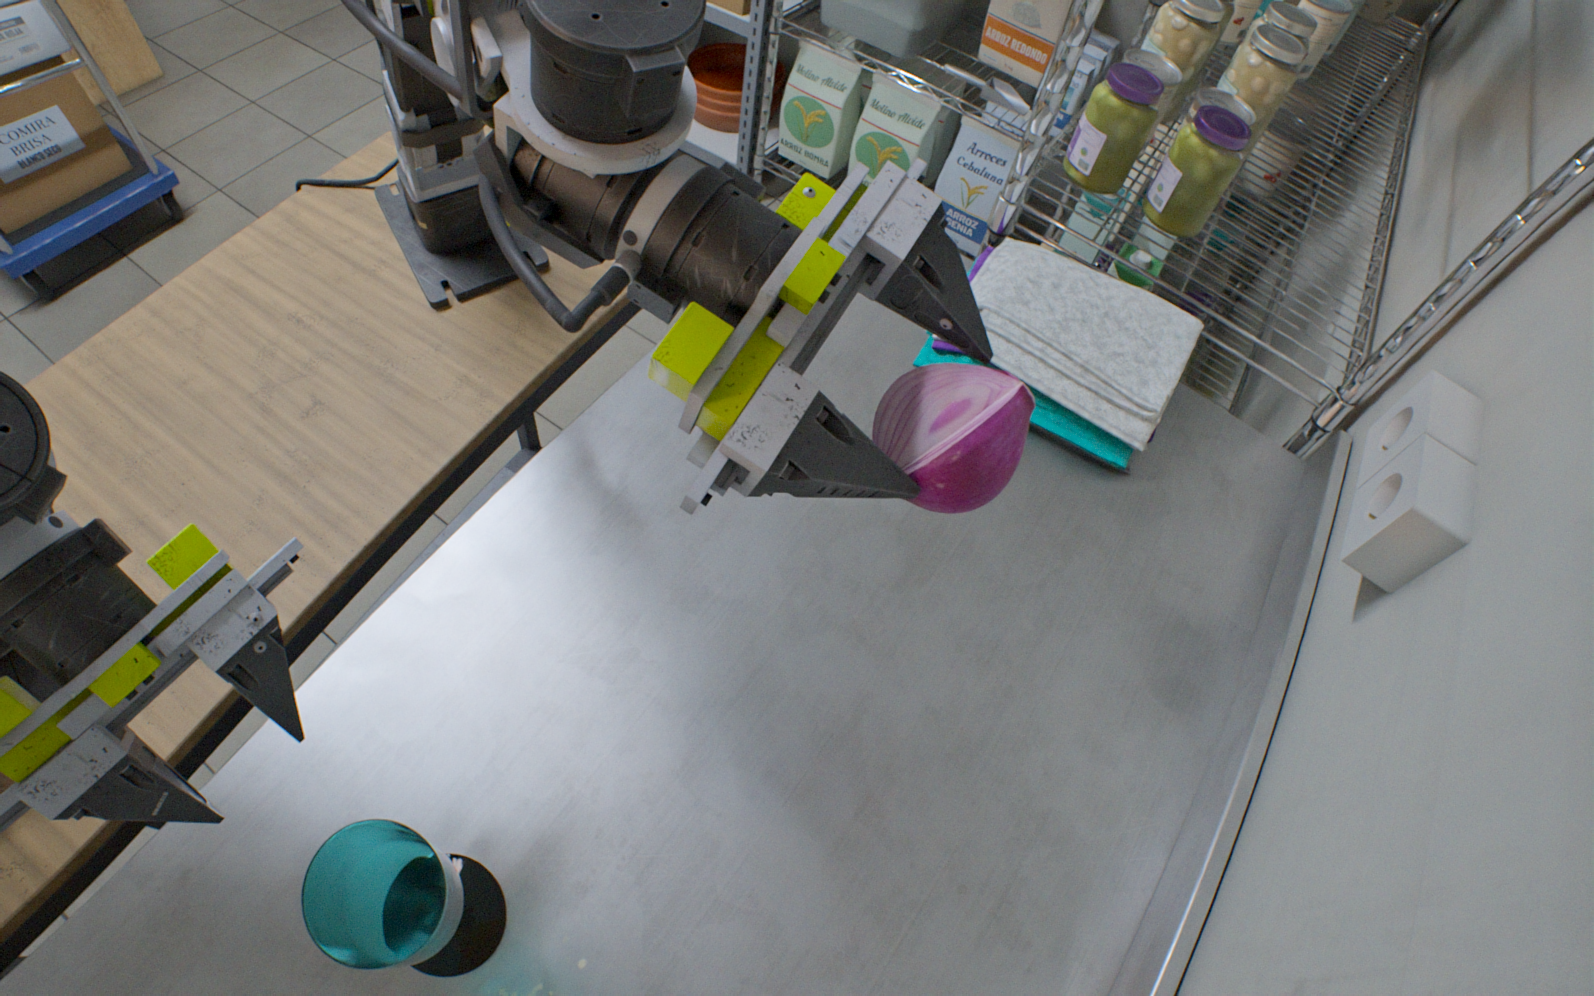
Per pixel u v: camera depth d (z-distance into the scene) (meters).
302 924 0.470
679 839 0.536
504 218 0.322
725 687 0.596
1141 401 0.716
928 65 1.892
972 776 0.583
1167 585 0.690
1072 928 0.531
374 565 0.643
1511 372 0.509
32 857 0.463
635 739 0.568
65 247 1.728
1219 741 0.608
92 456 0.623
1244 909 0.458
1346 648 0.535
